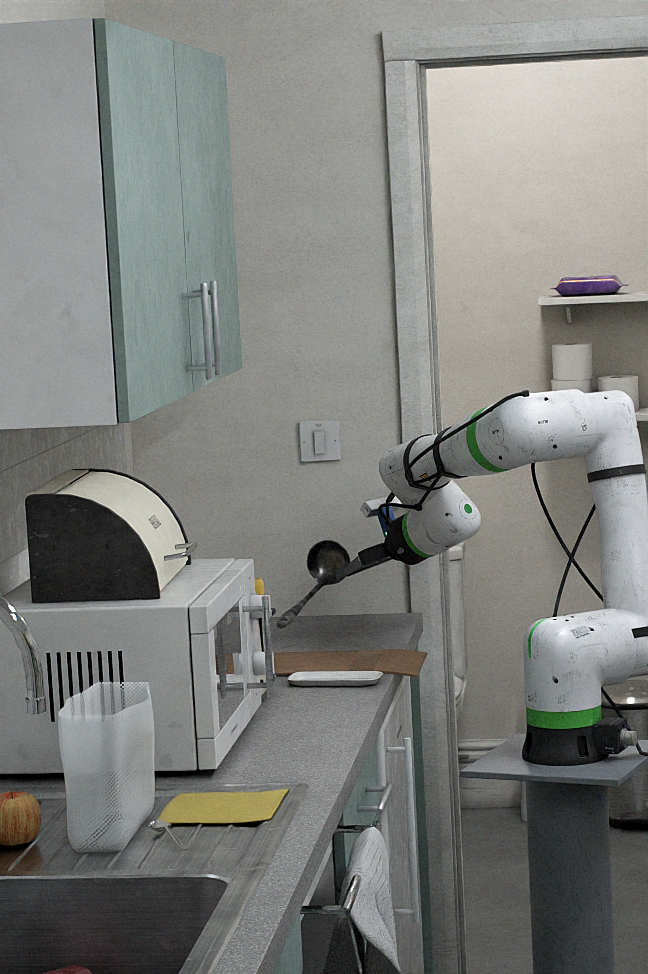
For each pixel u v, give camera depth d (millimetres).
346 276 4941
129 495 3791
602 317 6621
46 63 3548
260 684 3866
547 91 6560
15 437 4057
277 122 4918
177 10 4914
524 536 6728
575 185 6584
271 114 4918
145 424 5036
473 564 6757
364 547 5010
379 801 4158
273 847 3155
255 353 4986
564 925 4166
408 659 4409
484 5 4834
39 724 3593
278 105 4913
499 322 6659
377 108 4889
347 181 4916
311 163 4920
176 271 4026
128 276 3632
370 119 4893
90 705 3579
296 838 3207
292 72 4901
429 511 4556
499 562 6746
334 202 4925
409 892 4507
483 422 4220
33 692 2809
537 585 6741
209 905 3048
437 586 4990
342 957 3378
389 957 3279
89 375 3601
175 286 4012
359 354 4959
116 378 3598
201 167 4304
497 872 6161
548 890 4171
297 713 3998
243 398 5002
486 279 6648
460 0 4839
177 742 3569
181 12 4914
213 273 4391
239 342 4660
